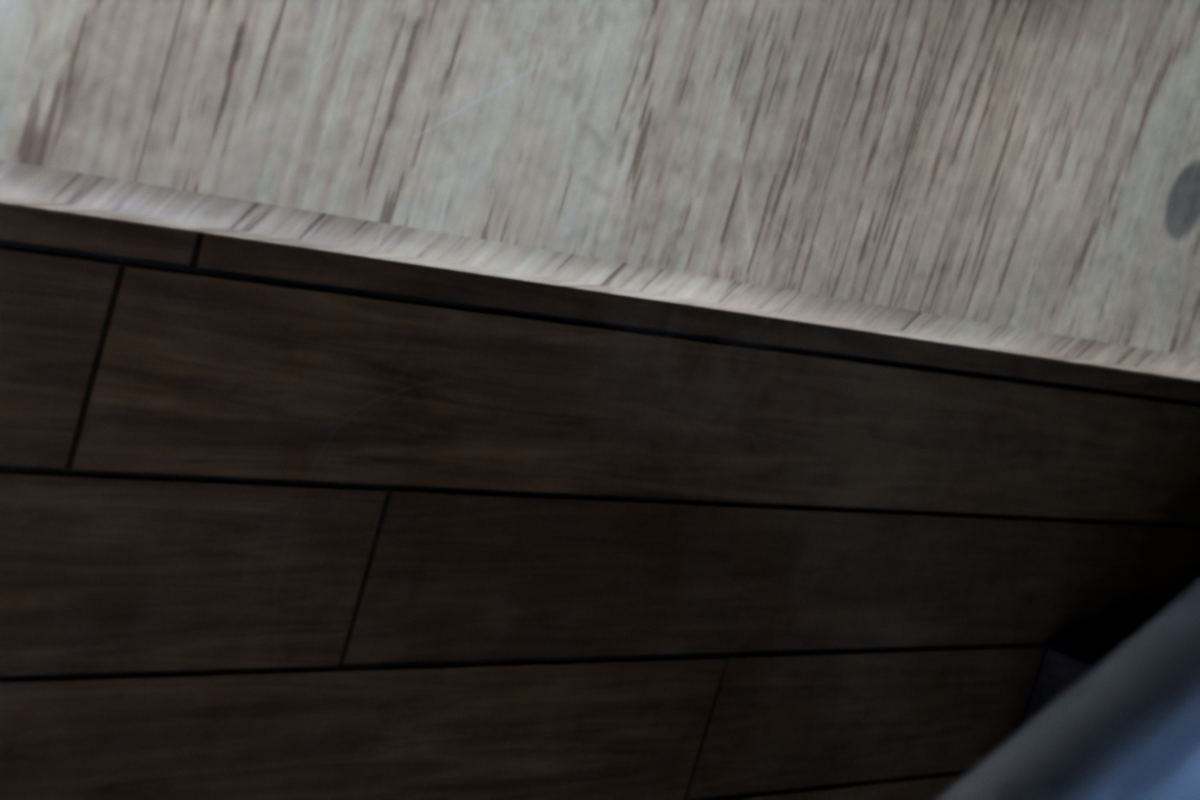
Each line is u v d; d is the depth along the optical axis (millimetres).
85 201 267
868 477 1879
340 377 1430
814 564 1861
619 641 1709
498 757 1648
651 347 1635
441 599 1556
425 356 1477
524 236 319
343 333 1421
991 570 2063
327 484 1453
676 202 340
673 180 338
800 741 1923
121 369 1308
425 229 305
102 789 1391
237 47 275
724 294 356
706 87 337
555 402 1579
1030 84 397
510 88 309
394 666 1547
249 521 1412
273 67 280
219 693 1436
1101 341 440
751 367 1725
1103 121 418
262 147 282
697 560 1748
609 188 329
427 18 295
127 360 1309
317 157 289
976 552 2036
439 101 300
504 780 1661
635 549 1690
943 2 372
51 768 1358
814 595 1874
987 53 385
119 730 1387
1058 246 419
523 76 310
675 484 1701
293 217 289
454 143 305
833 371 1801
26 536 1295
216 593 1410
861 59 362
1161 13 421
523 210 318
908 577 1968
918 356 1880
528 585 1616
